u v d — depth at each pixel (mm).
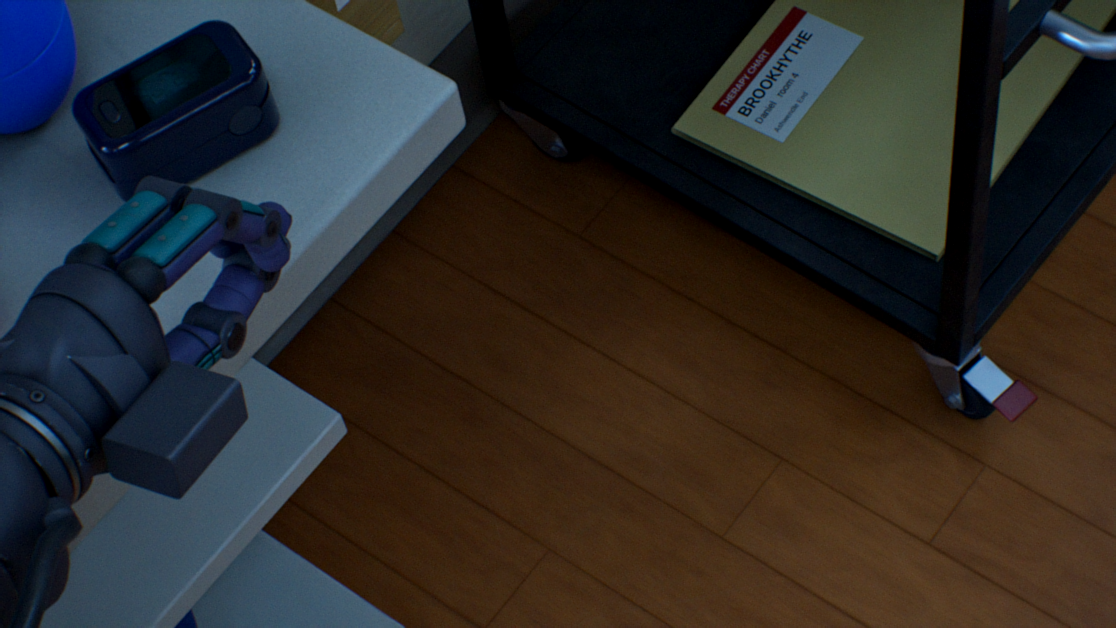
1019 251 1482
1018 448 1507
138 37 736
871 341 1567
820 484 1508
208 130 682
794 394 1550
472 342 1604
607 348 1588
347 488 1547
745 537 1492
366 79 715
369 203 700
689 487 1518
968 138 1245
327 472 1556
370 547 1519
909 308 1466
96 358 512
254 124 693
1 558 476
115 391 512
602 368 1579
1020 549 1465
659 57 1609
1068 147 1524
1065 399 1524
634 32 1624
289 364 1610
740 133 1552
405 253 1655
